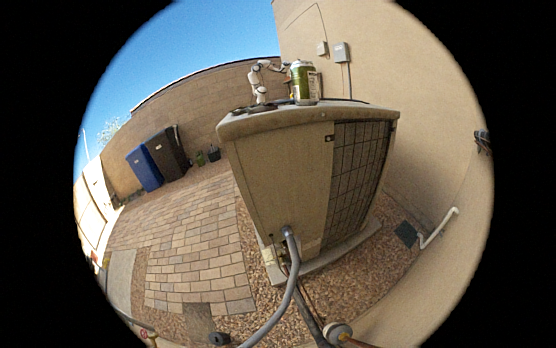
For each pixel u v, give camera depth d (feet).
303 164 1.095
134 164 4.558
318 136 1.003
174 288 1.847
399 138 2.693
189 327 1.062
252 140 0.847
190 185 5.921
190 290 1.937
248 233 3.366
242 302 1.883
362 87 3.140
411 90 1.626
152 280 1.783
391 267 1.898
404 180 2.905
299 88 0.868
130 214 4.319
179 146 6.582
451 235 0.590
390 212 3.141
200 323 1.261
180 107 6.077
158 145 5.039
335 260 2.420
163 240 3.110
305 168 1.124
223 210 4.205
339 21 1.843
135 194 6.442
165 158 5.657
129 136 4.710
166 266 2.336
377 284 1.729
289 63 4.172
